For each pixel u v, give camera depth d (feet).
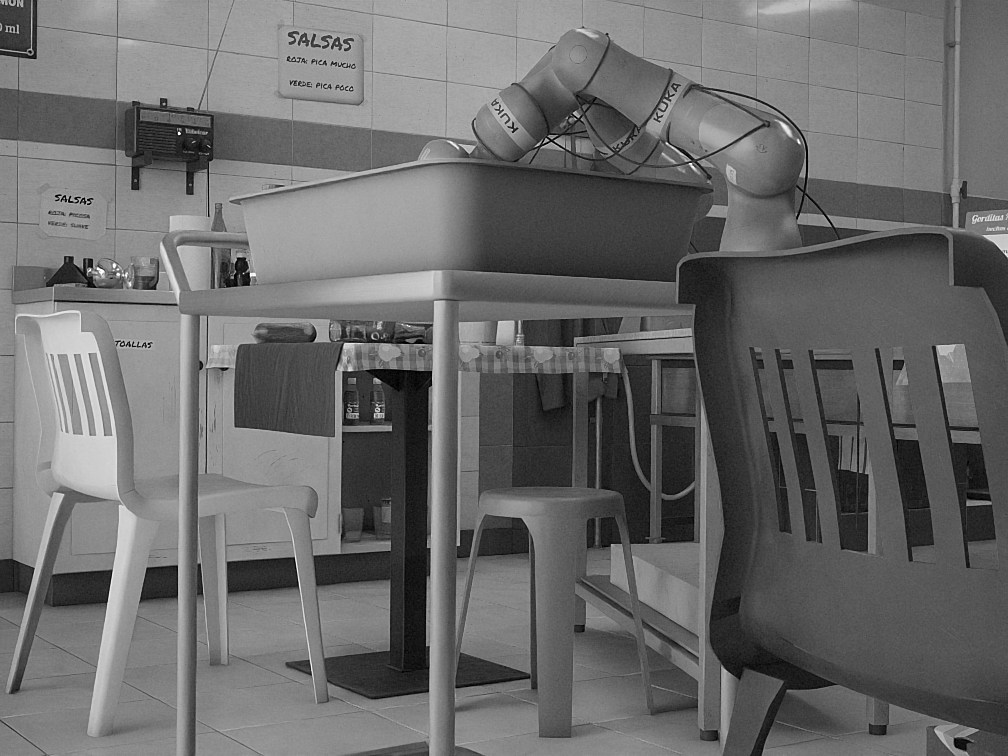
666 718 9.761
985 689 3.574
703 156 9.687
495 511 9.611
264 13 16.359
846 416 15.183
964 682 3.628
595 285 5.081
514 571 16.691
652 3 19.456
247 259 16.265
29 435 14.390
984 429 3.486
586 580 12.658
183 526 6.361
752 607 4.502
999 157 23.490
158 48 15.679
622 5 19.175
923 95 22.436
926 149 22.483
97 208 15.315
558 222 5.162
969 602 3.595
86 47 15.247
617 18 19.131
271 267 5.969
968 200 23.037
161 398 14.310
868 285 3.668
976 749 7.696
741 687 4.542
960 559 3.608
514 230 5.056
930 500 3.656
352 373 16.980
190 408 6.361
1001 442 3.460
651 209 5.406
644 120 10.009
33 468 14.272
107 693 9.183
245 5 16.232
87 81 15.256
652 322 11.991
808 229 21.090
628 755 8.821
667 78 9.941
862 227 21.712
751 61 20.451
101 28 15.335
